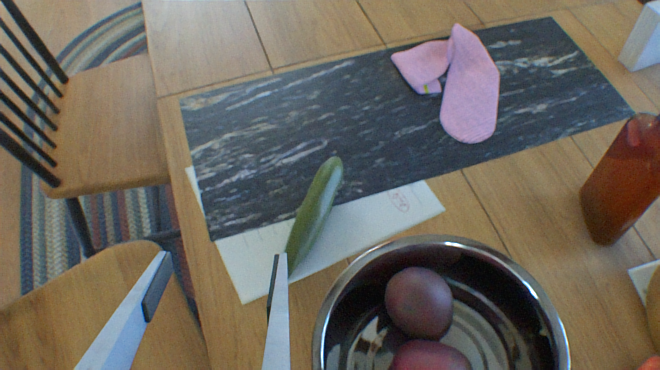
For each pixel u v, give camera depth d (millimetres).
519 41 829
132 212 1514
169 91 761
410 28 844
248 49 813
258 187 660
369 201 648
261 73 781
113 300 879
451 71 777
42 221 1492
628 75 793
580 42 835
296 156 688
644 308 559
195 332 850
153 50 816
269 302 165
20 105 1786
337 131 713
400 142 702
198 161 684
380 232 623
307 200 611
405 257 526
